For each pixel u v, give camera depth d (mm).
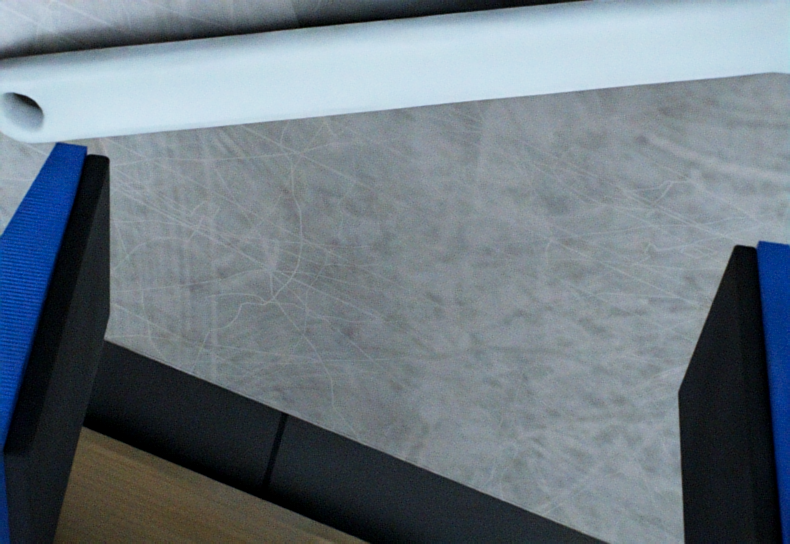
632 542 378
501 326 339
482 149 306
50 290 139
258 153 326
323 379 371
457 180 313
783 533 131
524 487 376
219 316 367
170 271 361
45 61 319
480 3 282
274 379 377
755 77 274
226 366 380
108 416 2164
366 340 357
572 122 294
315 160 322
